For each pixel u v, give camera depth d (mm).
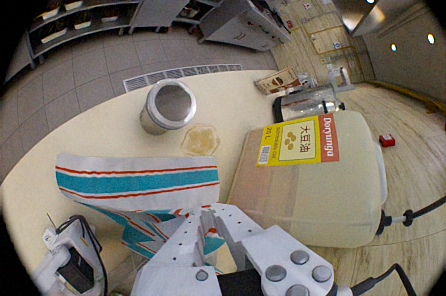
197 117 304
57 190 80
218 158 340
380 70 1583
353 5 905
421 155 236
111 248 129
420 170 207
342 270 195
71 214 91
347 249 239
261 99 547
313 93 490
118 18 509
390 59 1008
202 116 315
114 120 170
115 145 170
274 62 3377
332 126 251
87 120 132
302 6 2072
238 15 971
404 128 439
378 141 530
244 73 475
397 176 295
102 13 363
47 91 261
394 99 803
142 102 210
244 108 446
